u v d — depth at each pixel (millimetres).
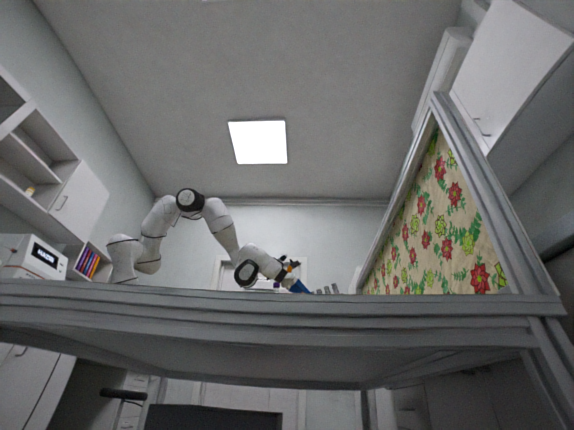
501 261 481
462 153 612
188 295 442
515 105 1028
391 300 421
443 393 953
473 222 632
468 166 589
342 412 2356
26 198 1676
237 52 2234
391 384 1094
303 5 1916
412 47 2108
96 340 860
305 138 2979
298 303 428
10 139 1606
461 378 848
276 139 2958
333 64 2284
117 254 1044
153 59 2288
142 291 449
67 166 2072
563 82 918
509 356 466
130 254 1069
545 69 902
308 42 2142
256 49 2209
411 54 2155
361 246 3323
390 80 2362
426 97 2045
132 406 2263
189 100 2636
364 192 3646
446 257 760
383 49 2143
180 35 2119
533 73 947
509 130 1090
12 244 1520
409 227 1052
